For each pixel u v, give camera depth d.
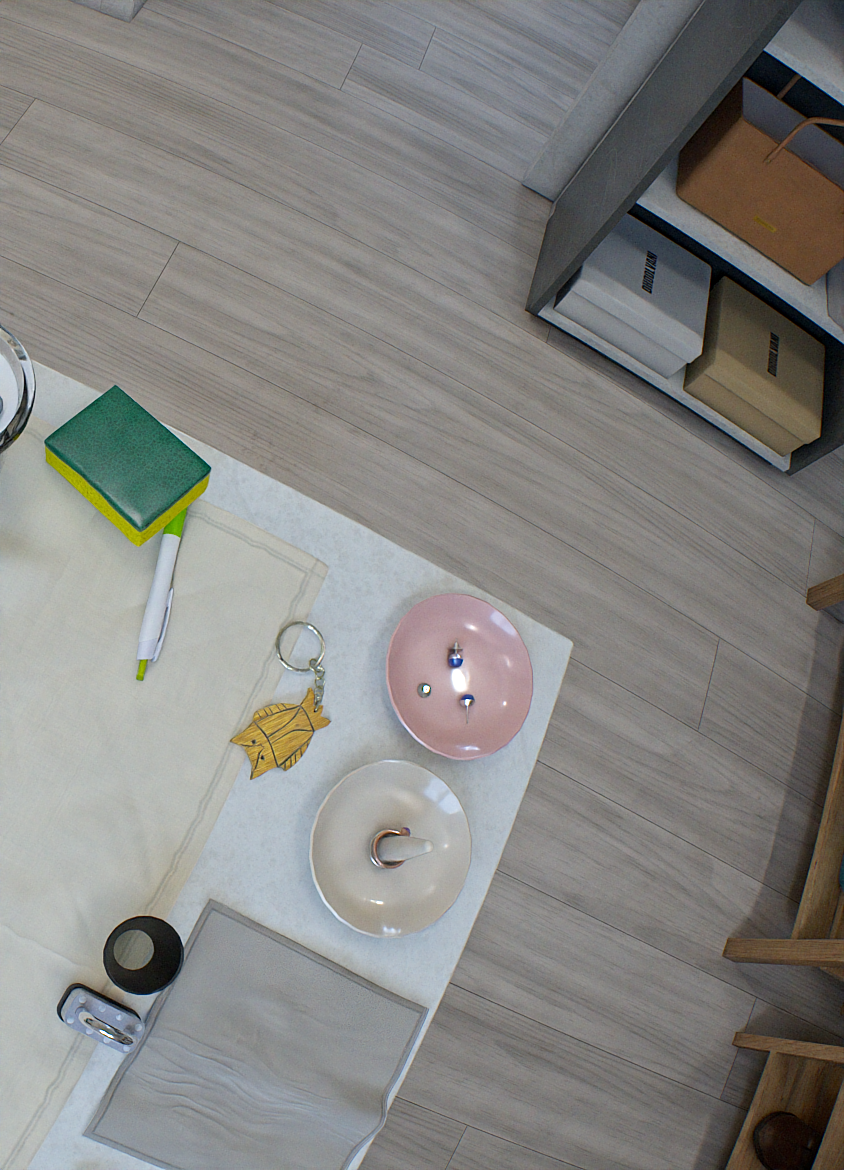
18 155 1.721
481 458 1.544
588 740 1.392
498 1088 1.221
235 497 0.562
